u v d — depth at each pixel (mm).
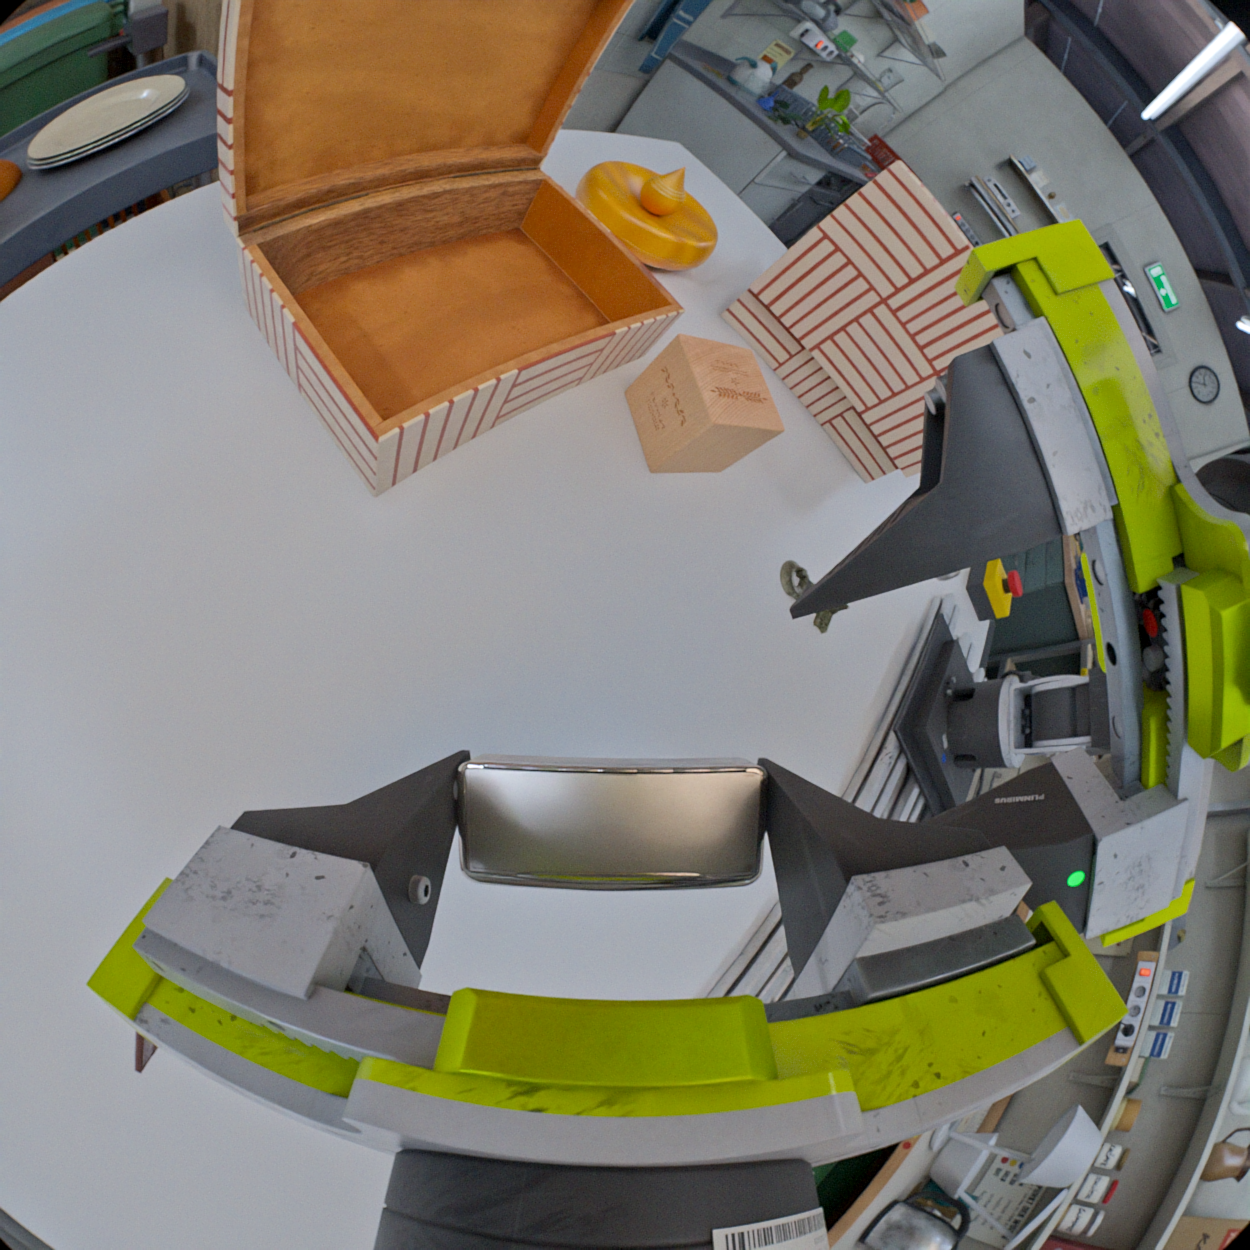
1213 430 1366
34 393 126
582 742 283
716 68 915
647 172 359
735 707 343
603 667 298
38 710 127
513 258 314
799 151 891
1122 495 58
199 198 184
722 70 934
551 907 254
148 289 171
